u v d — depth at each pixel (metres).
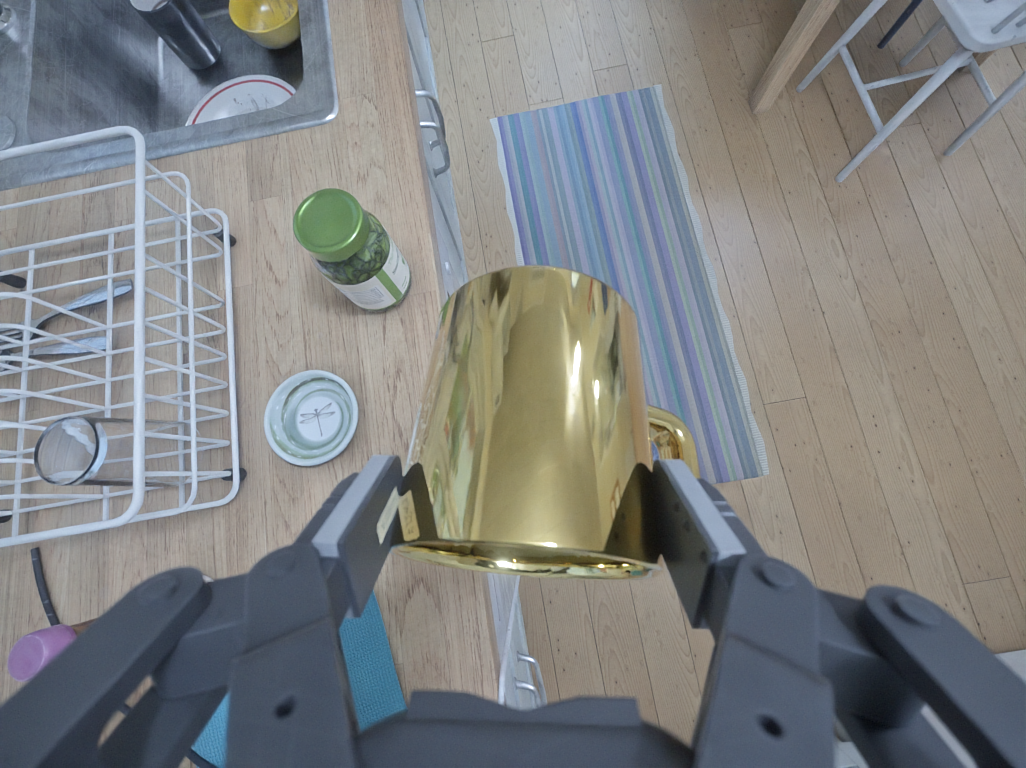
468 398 0.107
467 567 0.150
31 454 0.423
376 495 0.096
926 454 1.212
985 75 1.420
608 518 0.092
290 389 0.399
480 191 1.470
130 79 0.658
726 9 1.540
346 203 0.321
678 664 1.155
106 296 0.431
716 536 0.080
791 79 1.468
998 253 1.306
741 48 1.505
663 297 1.347
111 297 0.428
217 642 0.067
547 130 1.490
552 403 0.101
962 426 1.219
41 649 0.257
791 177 1.399
